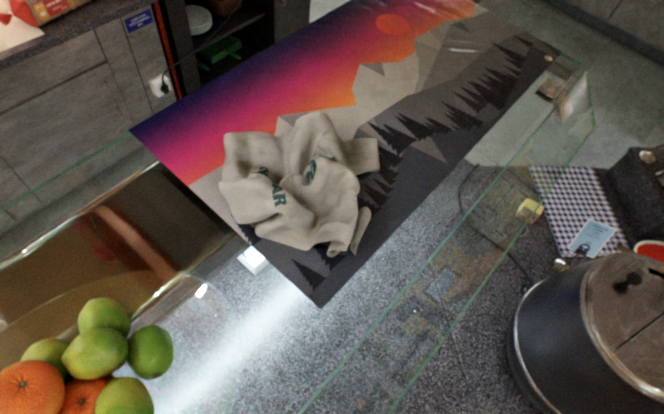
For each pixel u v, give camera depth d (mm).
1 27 1539
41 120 1739
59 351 425
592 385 755
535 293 932
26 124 1700
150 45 1939
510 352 955
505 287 1156
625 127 2911
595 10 3381
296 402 948
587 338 752
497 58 836
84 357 393
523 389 945
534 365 863
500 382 1018
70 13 1622
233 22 2384
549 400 854
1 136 1650
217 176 615
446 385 1001
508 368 1038
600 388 746
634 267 813
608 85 3144
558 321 812
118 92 1947
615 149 2783
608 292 778
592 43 3419
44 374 379
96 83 1831
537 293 923
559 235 1259
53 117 1773
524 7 3598
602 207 1338
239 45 2720
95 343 401
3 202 1848
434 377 1008
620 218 1328
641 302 774
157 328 452
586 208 1328
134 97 2051
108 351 402
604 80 3171
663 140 2882
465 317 1098
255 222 581
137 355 426
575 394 792
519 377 926
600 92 3088
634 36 3347
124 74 1927
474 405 984
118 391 378
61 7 1572
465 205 1291
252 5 2488
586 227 1091
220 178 614
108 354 402
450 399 985
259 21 2569
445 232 1231
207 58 2636
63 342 441
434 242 1209
